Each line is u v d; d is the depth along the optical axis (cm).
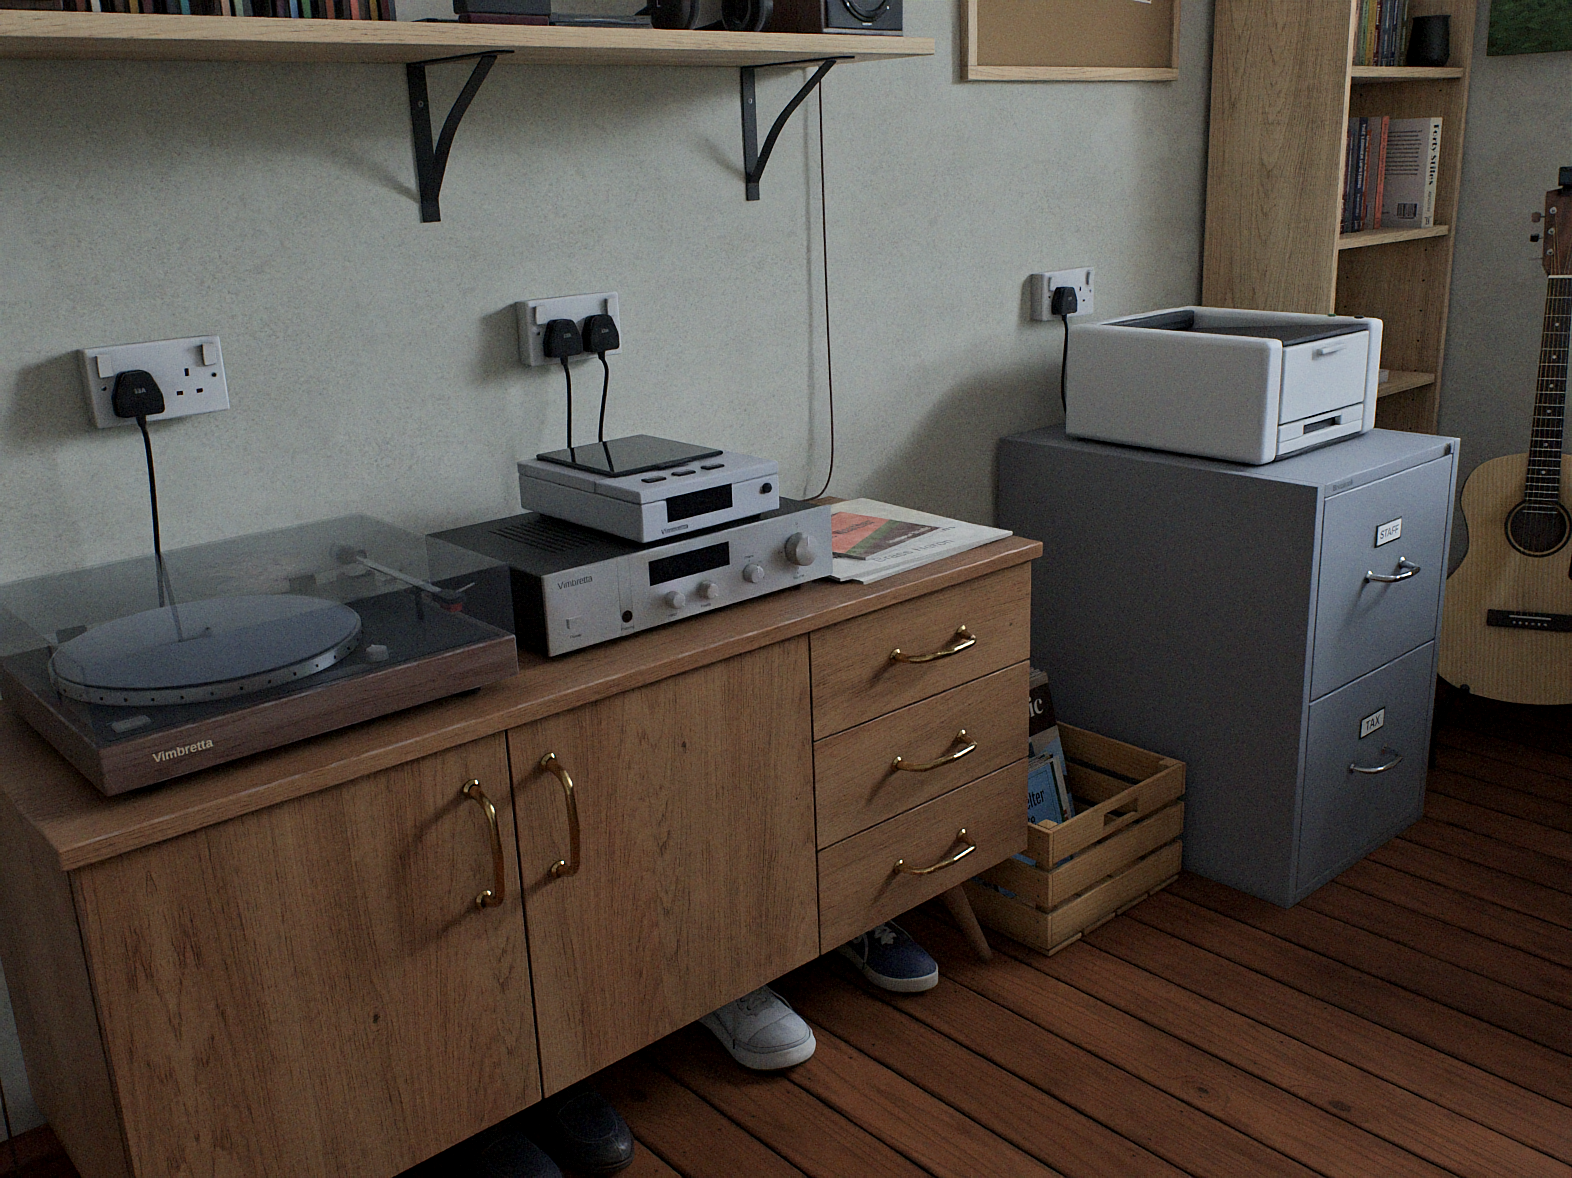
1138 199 276.0
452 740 143.8
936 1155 180.9
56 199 152.1
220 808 129.1
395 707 143.3
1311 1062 196.1
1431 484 239.5
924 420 248.0
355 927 142.0
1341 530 221.7
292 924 137.3
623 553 164.9
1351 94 309.2
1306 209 272.0
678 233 206.1
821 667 178.7
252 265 167.0
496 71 182.6
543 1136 186.5
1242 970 218.3
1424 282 306.3
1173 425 236.6
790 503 185.3
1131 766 247.0
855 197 227.4
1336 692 231.2
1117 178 270.4
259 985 136.3
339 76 169.4
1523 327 297.8
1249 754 233.7
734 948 178.1
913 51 194.3
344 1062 144.1
